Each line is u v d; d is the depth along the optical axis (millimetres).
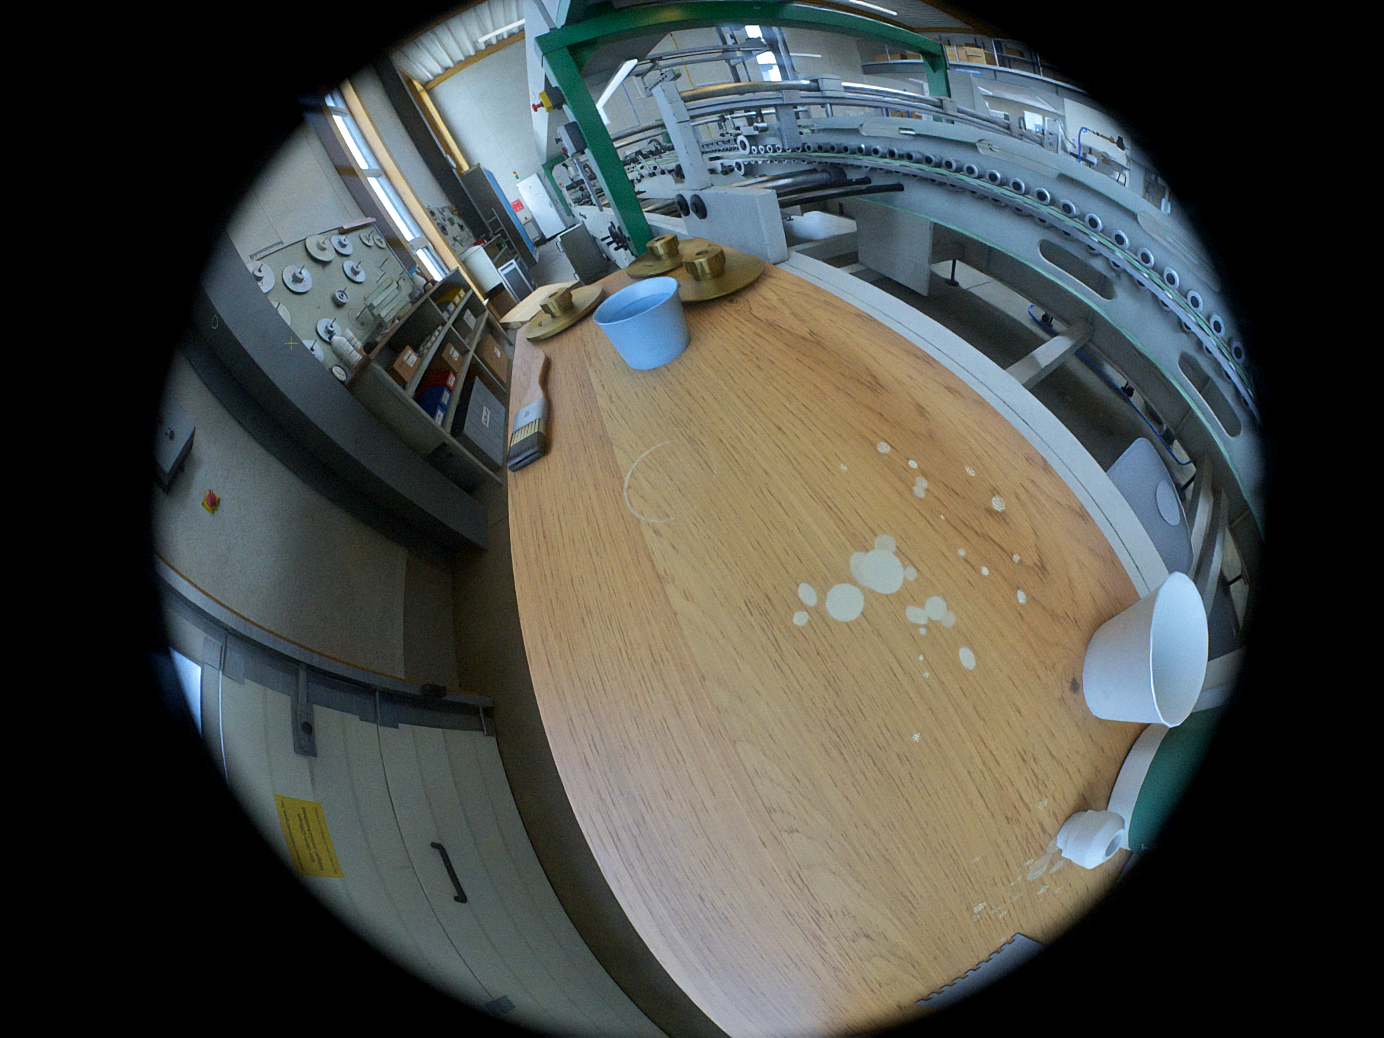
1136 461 286
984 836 72
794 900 85
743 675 158
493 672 1059
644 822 126
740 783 129
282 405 495
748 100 351
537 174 4937
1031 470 158
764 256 484
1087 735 72
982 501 162
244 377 299
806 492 199
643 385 294
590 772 146
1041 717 94
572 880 585
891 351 239
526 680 1013
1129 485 309
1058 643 108
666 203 1482
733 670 160
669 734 150
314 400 569
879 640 147
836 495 193
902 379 222
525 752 871
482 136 3441
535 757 857
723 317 320
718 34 910
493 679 1043
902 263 1046
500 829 616
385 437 931
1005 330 1212
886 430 204
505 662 1069
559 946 331
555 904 498
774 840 108
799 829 109
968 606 139
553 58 295
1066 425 884
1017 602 129
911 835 89
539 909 436
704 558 196
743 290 343
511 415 345
